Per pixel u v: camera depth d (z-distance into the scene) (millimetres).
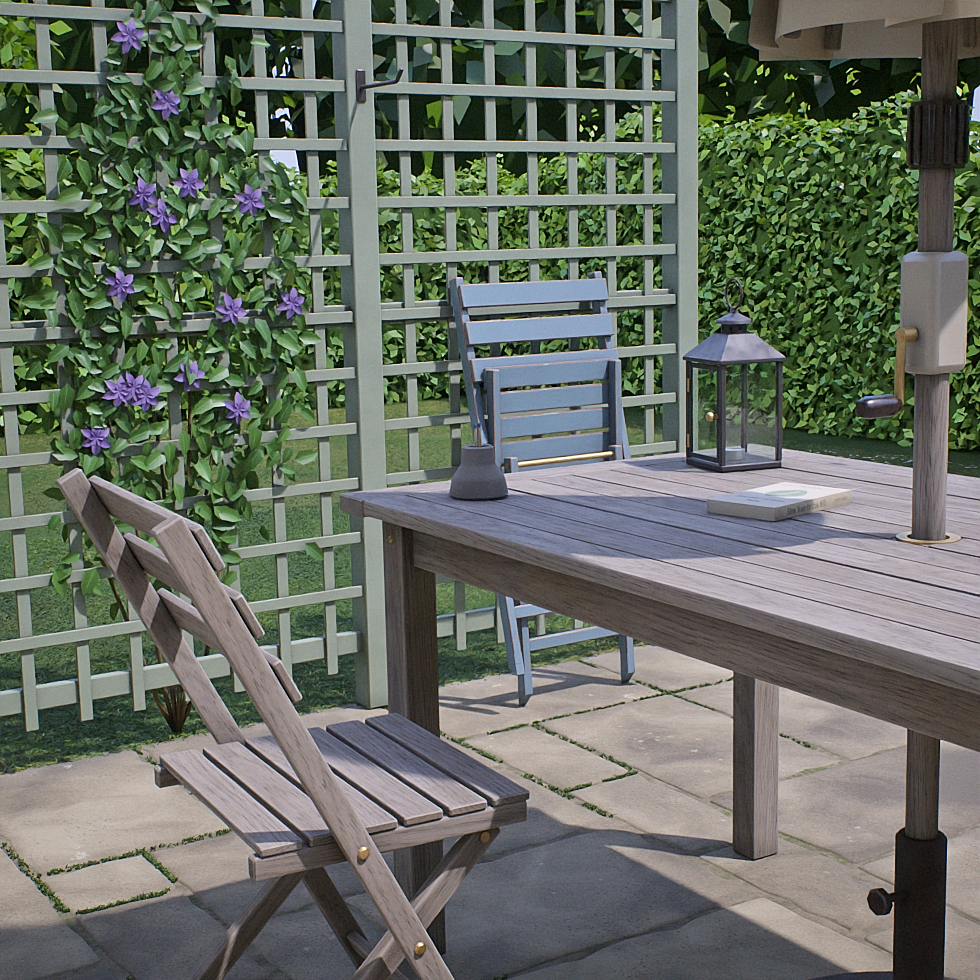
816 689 1696
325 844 1849
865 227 8115
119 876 2876
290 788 2000
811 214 8385
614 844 2976
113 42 3295
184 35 3367
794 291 8682
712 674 4075
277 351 3579
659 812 3130
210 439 3513
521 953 2537
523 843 2993
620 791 3250
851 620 1616
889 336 8154
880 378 8261
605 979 2443
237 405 3526
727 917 2652
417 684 2444
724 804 3166
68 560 3381
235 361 3610
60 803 3255
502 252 3888
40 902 2773
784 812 3115
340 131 3649
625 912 2681
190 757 2126
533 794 3246
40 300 3281
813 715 3723
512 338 3833
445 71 3748
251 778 2039
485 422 3787
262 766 2084
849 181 8256
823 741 3537
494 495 2375
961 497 2323
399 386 10688
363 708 3854
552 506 2316
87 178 3307
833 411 8612
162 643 2124
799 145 8471
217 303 3512
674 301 4195
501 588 2206
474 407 3776
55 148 3272
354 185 3640
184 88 3476
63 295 3325
